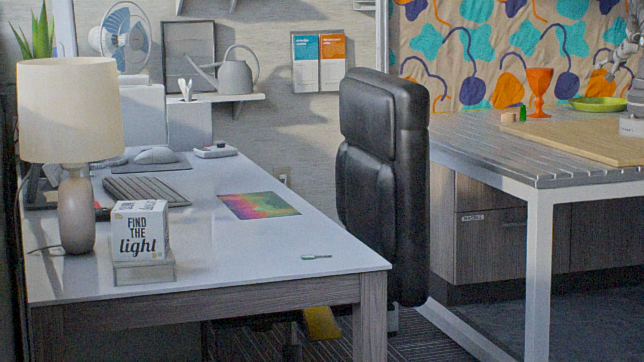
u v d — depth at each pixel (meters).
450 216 3.642
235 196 2.143
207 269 1.624
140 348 2.929
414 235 2.322
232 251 1.726
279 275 1.586
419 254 2.335
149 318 1.544
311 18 3.930
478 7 3.373
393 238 2.339
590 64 3.539
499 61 3.432
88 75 1.633
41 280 1.580
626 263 3.848
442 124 3.151
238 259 1.678
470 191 3.596
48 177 2.233
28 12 3.619
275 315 2.287
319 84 4.114
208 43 3.789
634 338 3.386
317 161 4.045
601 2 3.507
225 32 3.841
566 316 3.609
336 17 3.959
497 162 2.545
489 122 3.178
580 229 3.760
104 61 1.753
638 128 2.736
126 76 3.107
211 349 3.357
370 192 2.414
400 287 2.355
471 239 3.633
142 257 1.555
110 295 1.509
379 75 2.455
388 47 3.274
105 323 1.525
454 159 2.805
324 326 2.226
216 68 3.808
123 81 3.096
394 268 2.371
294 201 2.092
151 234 1.549
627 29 2.973
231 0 3.782
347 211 2.598
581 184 2.408
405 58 3.329
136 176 2.305
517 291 3.816
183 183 2.288
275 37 3.902
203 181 2.306
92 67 1.636
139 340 2.924
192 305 1.560
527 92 3.486
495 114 3.346
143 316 1.540
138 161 2.505
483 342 2.763
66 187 1.696
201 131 2.690
